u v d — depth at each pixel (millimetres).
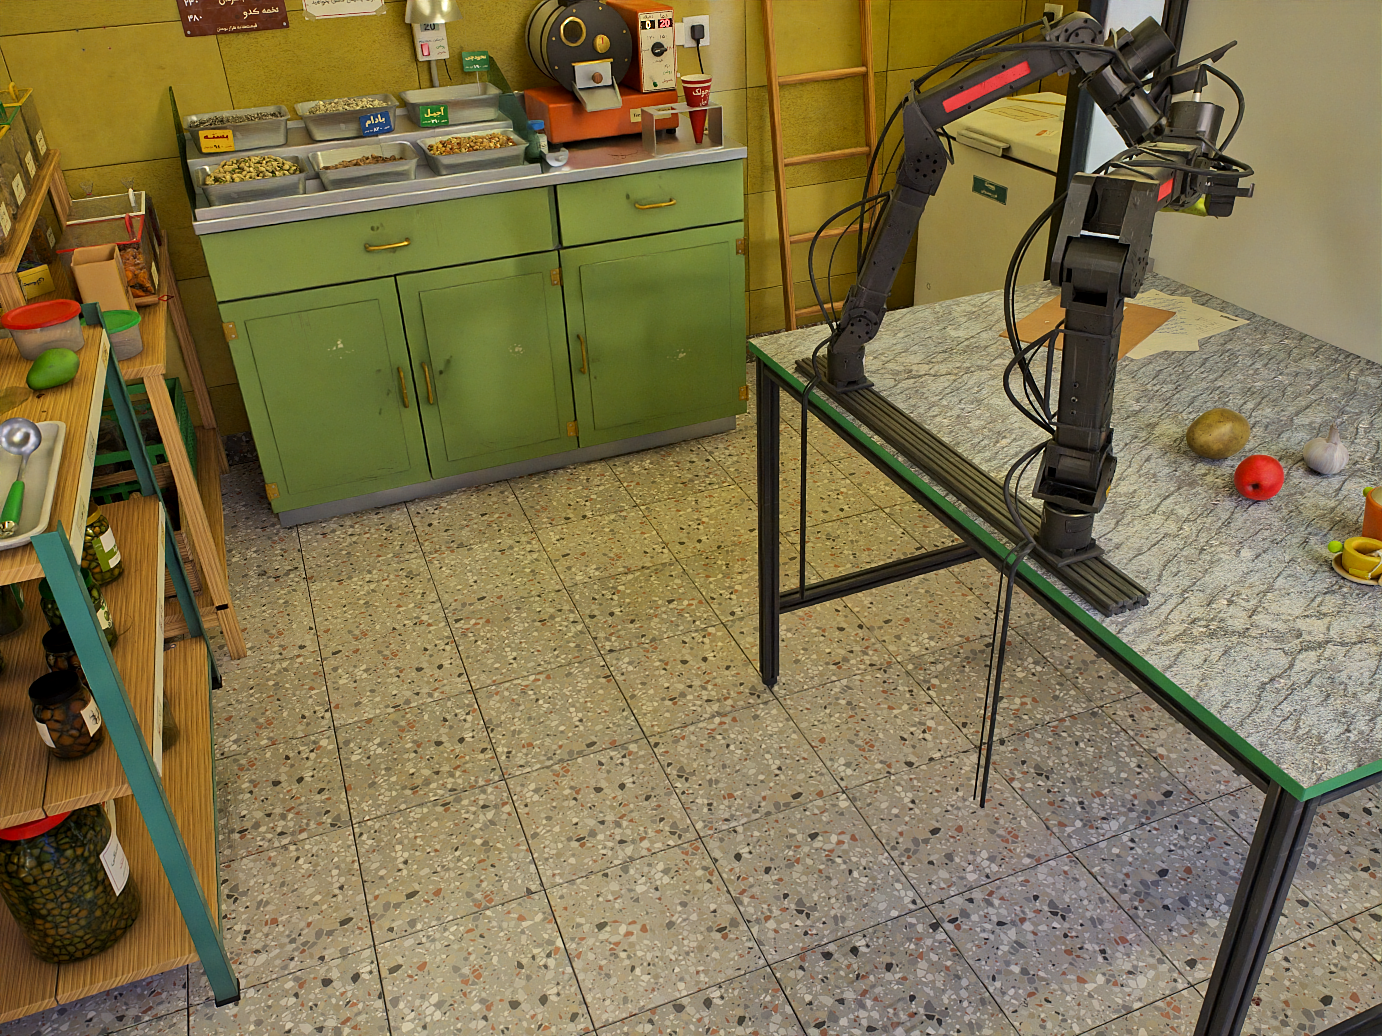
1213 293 2166
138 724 1569
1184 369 1887
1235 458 1619
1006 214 3217
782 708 2396
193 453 3118
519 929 1935
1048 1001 1774
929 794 2165
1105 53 1503
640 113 3120
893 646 2562
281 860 2092
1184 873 1977
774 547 2282
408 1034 1772
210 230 2629
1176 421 1726
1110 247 1165
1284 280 2009
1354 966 1805
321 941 1931
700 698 2435
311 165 2895
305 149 2872
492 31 3162
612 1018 1781
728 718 2376
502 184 2828
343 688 2516
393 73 3119
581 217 2959
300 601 2818
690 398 3338
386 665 2581
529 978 1851
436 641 2651
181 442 2341
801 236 3620
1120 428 1714
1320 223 1915
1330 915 1890
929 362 1956
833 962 1852
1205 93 2076
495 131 3002
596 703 2436
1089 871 1992
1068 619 1376
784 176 3528
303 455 2981
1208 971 1808
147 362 2256
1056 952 1850
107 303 2320
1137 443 1671
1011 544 1451
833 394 1840
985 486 1541
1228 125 2045
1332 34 1816
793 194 3740
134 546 2131
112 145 2952
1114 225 1180
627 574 2860
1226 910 1907
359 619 2741
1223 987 1272
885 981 1818
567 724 2381
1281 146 1952
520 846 2096
